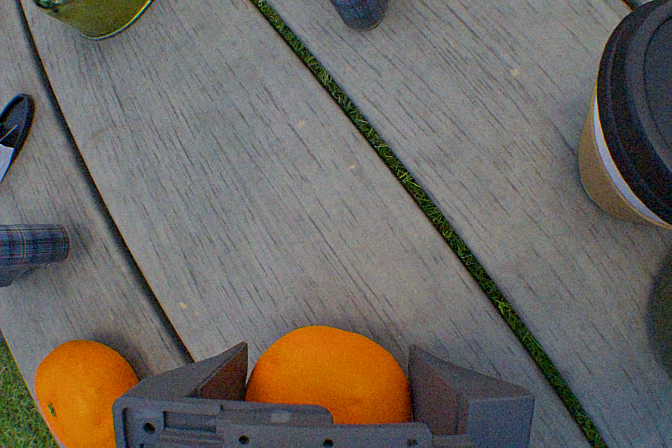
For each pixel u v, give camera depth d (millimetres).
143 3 270
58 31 299
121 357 241
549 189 200
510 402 128
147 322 255
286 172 237
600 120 110
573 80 199
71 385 212
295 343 188
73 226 277
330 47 235
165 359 250
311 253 230
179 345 257
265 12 1090
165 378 142
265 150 241
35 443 1241
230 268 242
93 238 271
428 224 217
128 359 258
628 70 97
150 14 272
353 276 223
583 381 188
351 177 227
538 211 201
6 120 304
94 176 275
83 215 275
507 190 205
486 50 212
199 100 255
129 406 121
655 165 94
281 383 178
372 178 224
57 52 297
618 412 181
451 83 216
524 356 199
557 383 844
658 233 183
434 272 213
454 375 154
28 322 287
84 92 283
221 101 251
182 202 253
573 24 200
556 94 201
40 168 291
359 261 223
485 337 204
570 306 193
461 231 211
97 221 272
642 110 95
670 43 95
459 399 136
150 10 273
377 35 228
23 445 1261
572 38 200
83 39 289
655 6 96
